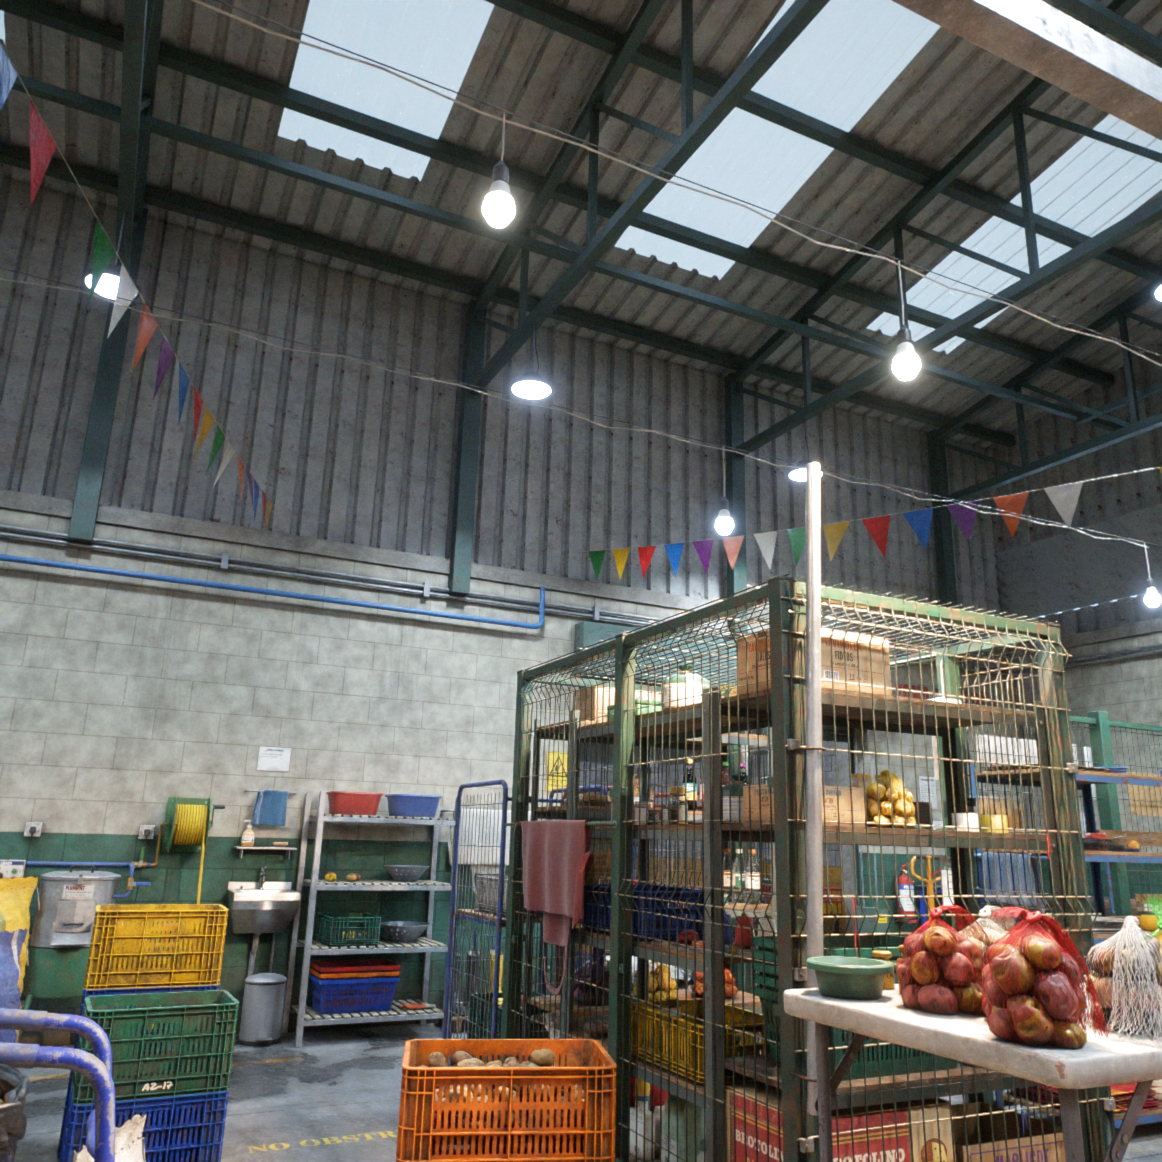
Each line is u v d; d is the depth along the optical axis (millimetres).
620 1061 3262
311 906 5948
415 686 7097
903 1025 1722
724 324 8604
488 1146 2593
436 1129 2585
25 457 6382
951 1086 2731
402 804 6468
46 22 5602
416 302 7979
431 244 7500
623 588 8076
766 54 4344
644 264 7869
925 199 7070
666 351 8877
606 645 3777
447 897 6850
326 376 7446
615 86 6336
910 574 9795
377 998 6094
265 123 6423
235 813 6353
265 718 6573
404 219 7252
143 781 6153
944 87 6470
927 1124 2686
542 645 7639
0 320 6492
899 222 7268
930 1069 2793
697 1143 3292
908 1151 2637
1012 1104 4715
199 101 6248
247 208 7081
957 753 3581
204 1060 3551
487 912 4784
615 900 3409
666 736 4055
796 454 9468
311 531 7114
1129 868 8575
